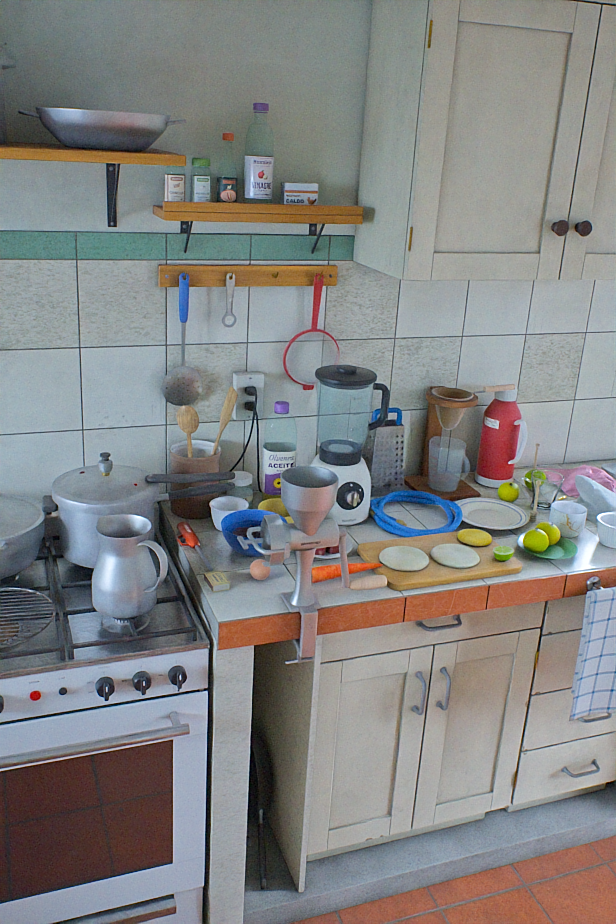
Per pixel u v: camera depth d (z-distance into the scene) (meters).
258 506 2.070
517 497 2.285
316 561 1.933
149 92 1.862
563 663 2.177
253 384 2.135
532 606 2.072
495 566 1.923
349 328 2.208
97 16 1.779
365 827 2.141
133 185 1.918
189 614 1.752
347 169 2.071
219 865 1.914
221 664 1.728
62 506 1.846
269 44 1.912
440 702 2.074
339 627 1.773
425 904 2.173
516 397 2.346
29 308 1.925
